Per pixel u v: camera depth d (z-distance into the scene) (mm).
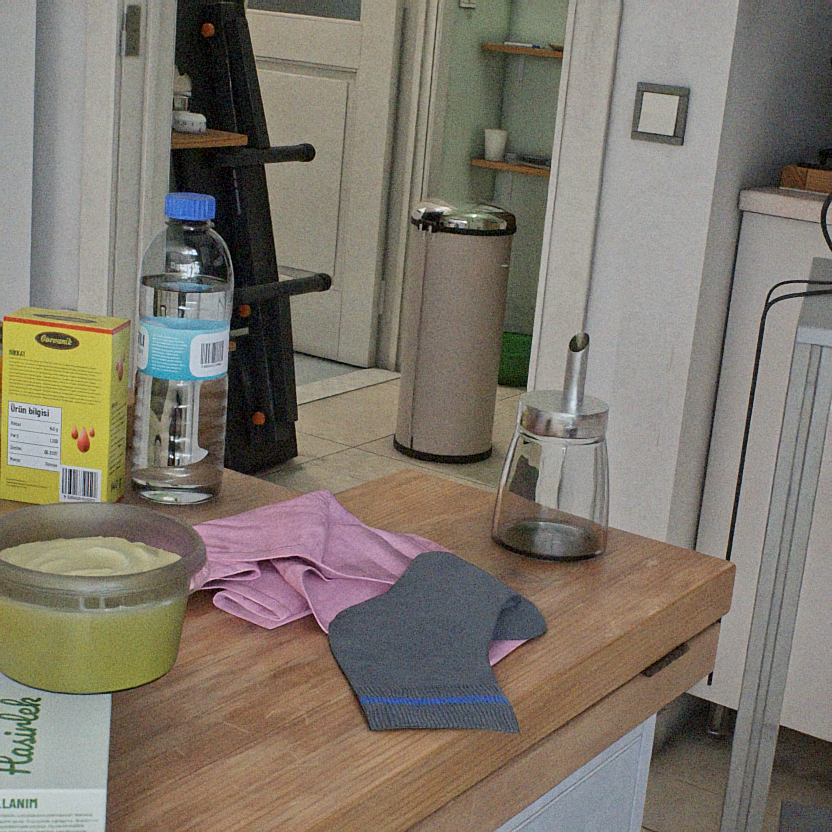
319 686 753
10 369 1041
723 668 2527
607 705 850
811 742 2647
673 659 905
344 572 867
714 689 2543
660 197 2327
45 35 2965
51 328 1029
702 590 929
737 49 2241
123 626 638
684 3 2254
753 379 1589
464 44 4672
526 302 4996
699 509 2508
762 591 1490
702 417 2434
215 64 3619
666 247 2335
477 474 3912
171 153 3749
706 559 969
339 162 4741
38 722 619
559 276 2428
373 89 4627
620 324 2400
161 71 2952
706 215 2291
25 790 570
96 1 2860
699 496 2496
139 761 668
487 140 4790
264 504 1103
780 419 2400
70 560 682
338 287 4827
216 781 658
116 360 1036
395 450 4047
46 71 2980
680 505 2439
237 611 827
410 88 4613
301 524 875
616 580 921
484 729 736
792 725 2477
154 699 725
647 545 984
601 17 2314
